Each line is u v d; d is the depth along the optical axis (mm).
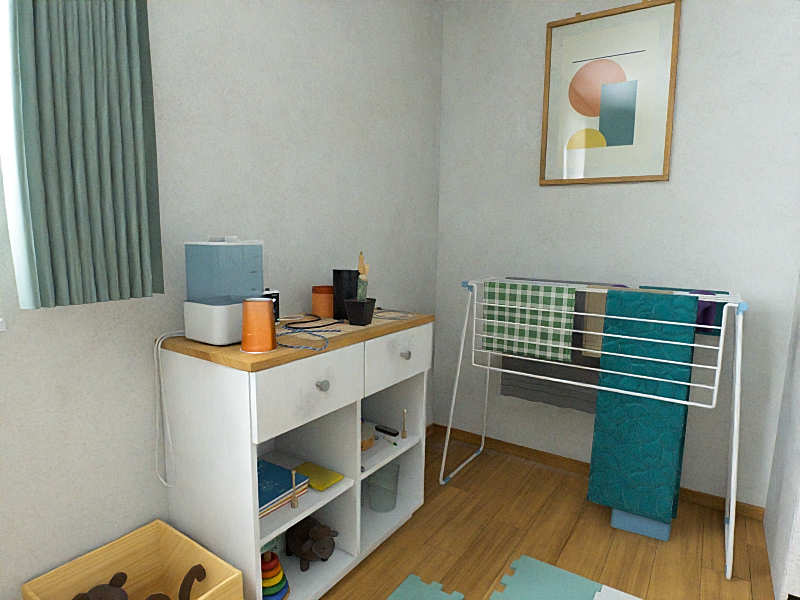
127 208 1044
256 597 1135
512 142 2202
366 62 1872
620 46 1898
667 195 1873
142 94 1093
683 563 1563
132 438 1227
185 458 1244
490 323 1920
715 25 1719
